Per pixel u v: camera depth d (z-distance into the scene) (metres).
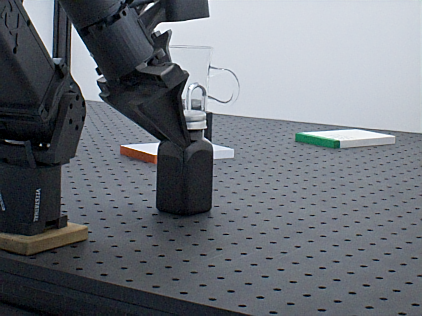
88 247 0.832
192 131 0.978
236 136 1.590
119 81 0.960
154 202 1.035
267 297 0.703
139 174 1.204
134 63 0.937
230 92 1.903
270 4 1.856
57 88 0.835
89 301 0.739
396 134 1.671
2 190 0.819
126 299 0.719
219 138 1.560
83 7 0.920
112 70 0.939
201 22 1.941
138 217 0.959
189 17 0.967
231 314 0.669
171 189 0.976
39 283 0.767
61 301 0.768
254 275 0.761
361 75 1.754
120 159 1.315
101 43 0.930
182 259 0.803
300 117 1.820
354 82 1.761
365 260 0.816
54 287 0.759
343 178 1.219
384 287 0.735
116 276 0.745
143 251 0.825
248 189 1.127
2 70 0.783
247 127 1.714
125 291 0.719
